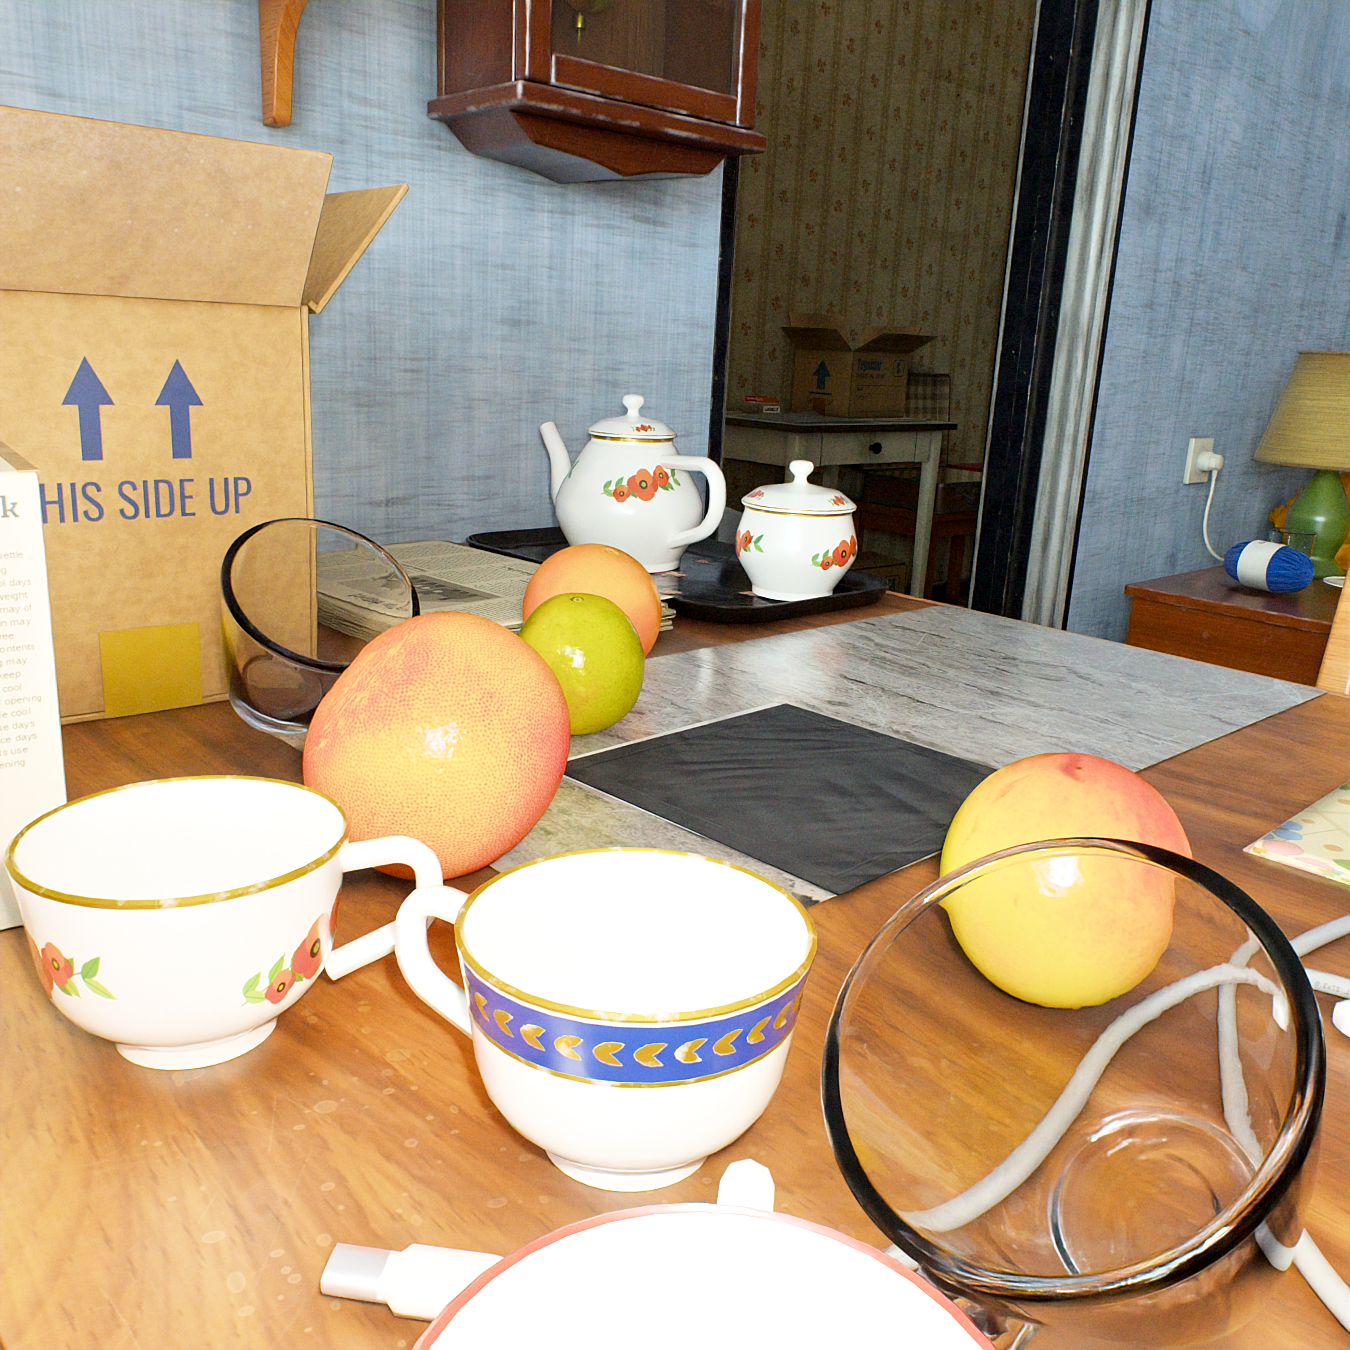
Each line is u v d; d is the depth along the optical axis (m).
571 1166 0.291
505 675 0.414
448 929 0.410
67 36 0.872
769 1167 0.299
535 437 1.229
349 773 0.400
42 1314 0.244
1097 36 1.856
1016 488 2.063
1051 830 0.346
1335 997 0.395
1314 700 0.753
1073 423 1.978
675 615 0.897
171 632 0.614
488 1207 0.281
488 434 1.190
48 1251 0.261
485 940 0.305
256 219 0.569
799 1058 0.346
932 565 4.066
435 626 0.421
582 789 0.539
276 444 0.628
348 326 1.067
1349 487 2.428
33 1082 0.318
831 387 3.709
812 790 0.546
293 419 0.631
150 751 0.562
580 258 1.218
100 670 0.596
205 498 0.610
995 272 4.600
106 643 0.595
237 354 0.604
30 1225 0.268
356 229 0.652
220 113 0.955
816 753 0.596
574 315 1.228
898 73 3.988
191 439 0.599
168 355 0.583
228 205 0.556
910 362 4.371
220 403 0.605
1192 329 2.134
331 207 0.695
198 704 0.632
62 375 0.555
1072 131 1.914
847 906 0.442
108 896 0.356
